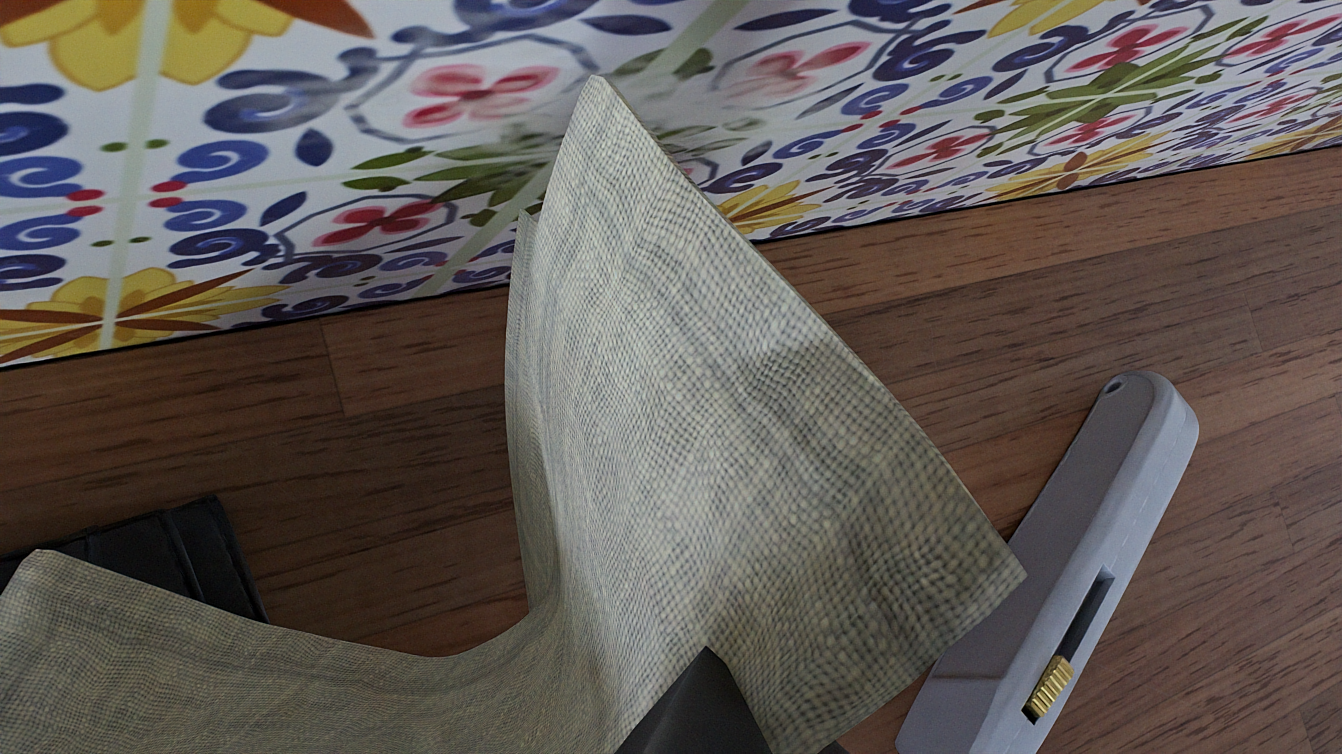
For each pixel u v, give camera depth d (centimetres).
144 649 19.6
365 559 22.7
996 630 27.8
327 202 16.1
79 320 18.6
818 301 29.5
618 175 10.5
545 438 13.2
